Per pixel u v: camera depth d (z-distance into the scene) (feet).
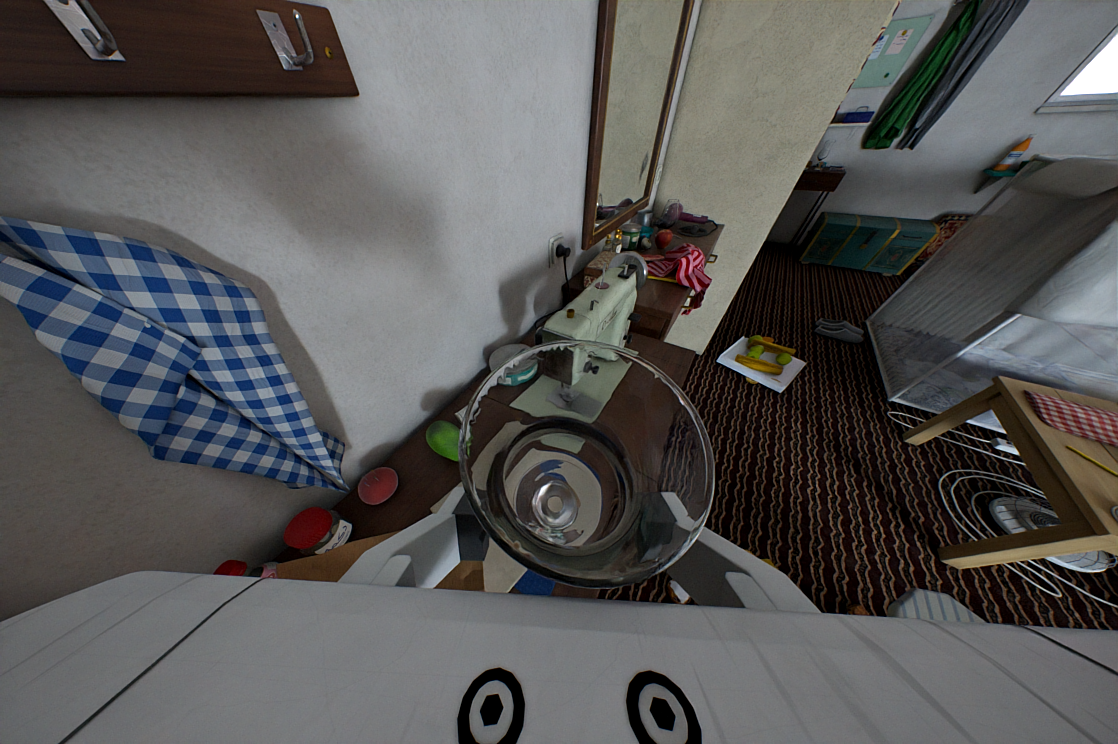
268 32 0.789
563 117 2.032
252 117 0.855
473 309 2.026
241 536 1.300
